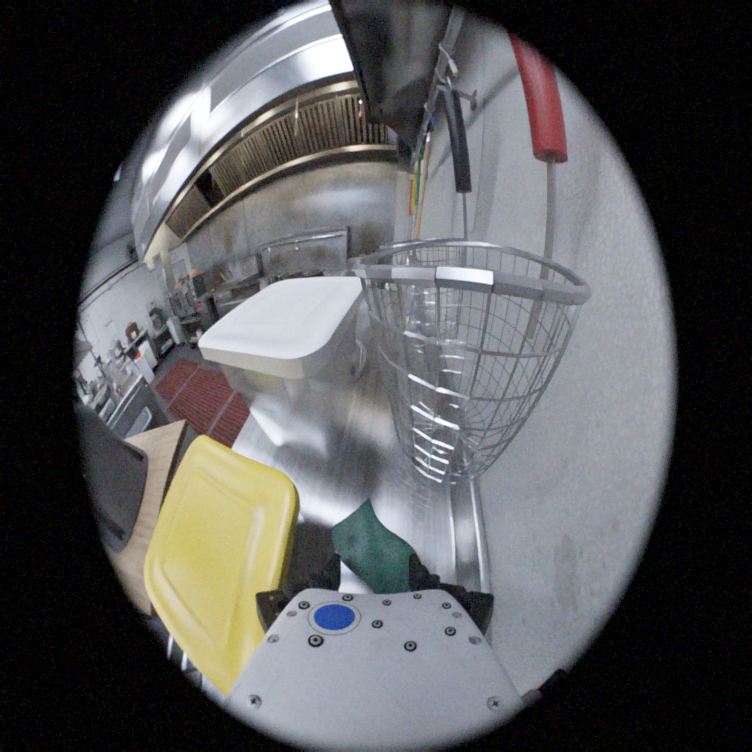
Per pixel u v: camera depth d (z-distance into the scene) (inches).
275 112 20.15
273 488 4.43
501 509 4.31
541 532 2.19
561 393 2.60
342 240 66.17
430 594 2.14
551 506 2.17
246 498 3.97
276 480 4.62
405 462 9.62
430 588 2.60
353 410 12.24
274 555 3.01
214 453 4.60
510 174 3.28
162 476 4.35
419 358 17.15
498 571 3.19
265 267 74.10
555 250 2.35
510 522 3.62
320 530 6.67
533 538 2.39
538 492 2.82
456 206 9.72
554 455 2.55
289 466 8.84
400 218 60.70
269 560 2.86
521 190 3.03
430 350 16.55
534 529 2.49
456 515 6.84
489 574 3.55
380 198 56.36
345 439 10.56
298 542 5.95
